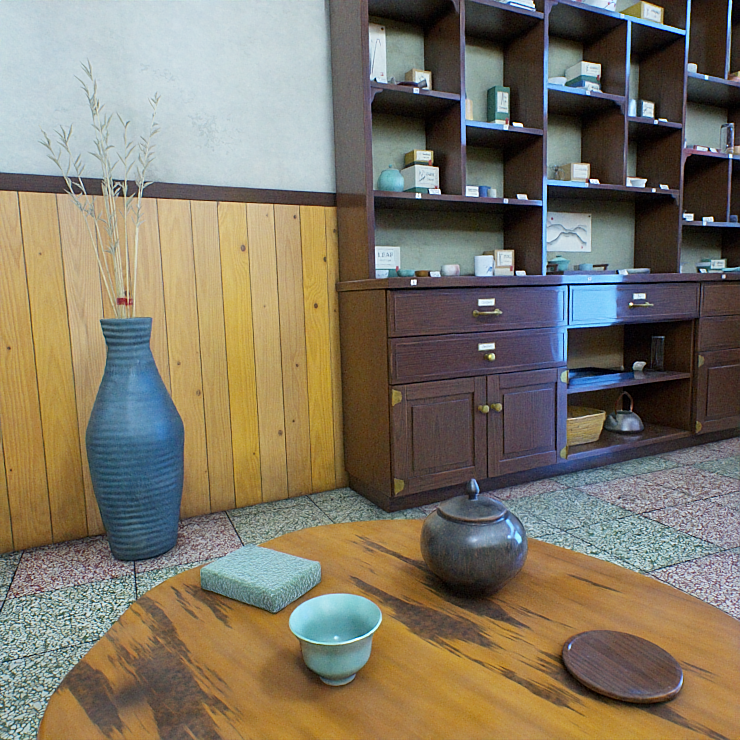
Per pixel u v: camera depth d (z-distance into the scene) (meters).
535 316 2.092
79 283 1.763
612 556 1.591
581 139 2.604
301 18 2.006
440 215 2.311
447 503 0.555
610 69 2.443
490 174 2.402
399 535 0.682
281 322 2.062
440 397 1.943
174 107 1.848
